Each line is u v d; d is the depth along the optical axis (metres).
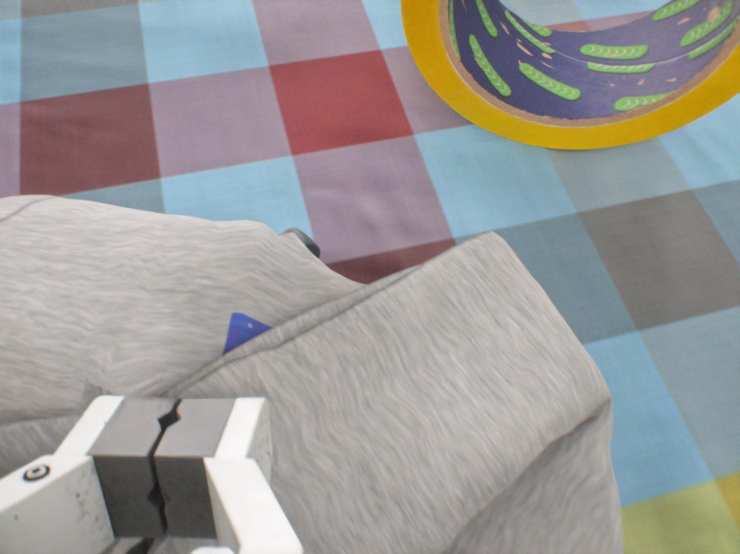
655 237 0.189
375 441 0.120
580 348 0.135
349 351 0.124
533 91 0.197
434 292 0.133
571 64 0.203
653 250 0.187
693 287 0.181
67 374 0.114
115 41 0.218
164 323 0.114
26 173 0.188
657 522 0.148
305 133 0.202
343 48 0.222
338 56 0.220
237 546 0.073
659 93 0.176
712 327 0.175
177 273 0.117
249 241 0.119
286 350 0.119
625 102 0.185
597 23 0.237
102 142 0.195
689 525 0.148
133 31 0.221
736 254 0.187
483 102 0.193
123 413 0.096
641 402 0.163
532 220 0.190
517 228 0.188
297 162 0.196
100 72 0.210
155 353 0.111
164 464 0.088
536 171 0.199
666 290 0.180
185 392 0.109
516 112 0.193
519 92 0.195
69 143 0.194
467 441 0.117
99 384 0.109
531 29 0.211
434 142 0.203
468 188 0.194
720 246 0.189
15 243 0.136
